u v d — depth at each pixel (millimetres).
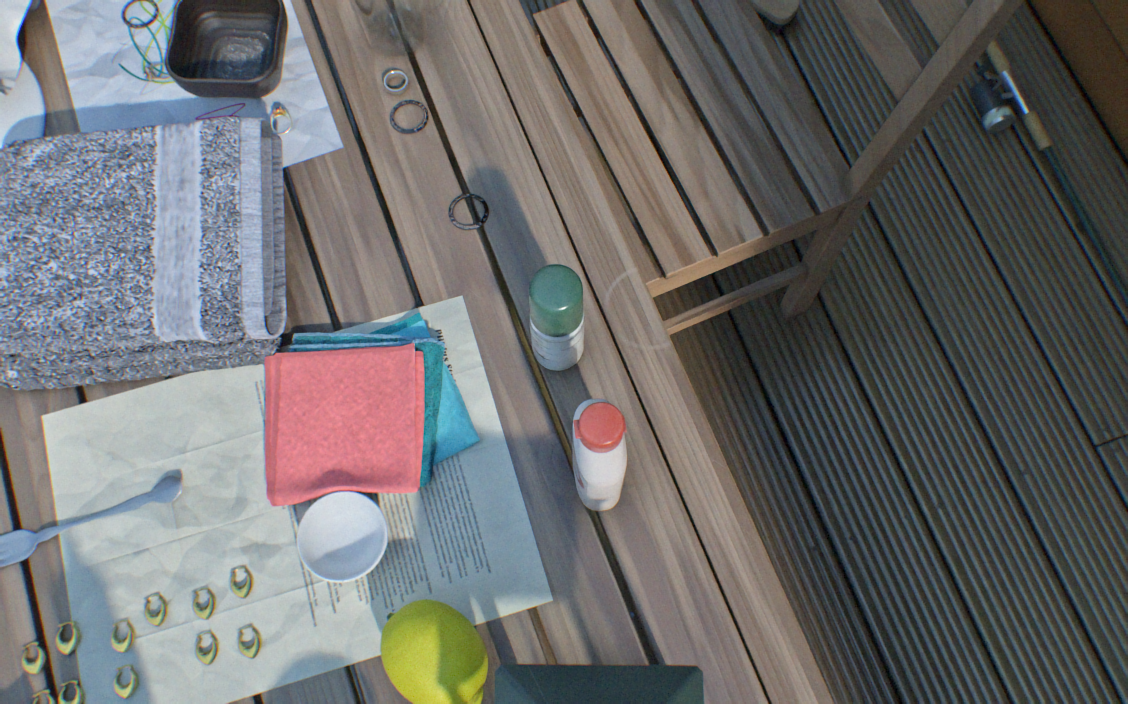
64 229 968
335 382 947
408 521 929
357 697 890
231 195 977
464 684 827
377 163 1048
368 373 949
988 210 1828
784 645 890
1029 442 1692
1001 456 1685
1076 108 1892
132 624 903
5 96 1063
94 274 953
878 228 1820
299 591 910
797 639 891
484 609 903
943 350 1752
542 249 1014
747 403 1720
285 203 1034
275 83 1041
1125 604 1606
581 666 715
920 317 1764
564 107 1066
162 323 939
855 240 1814
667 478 939
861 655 1586
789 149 1371
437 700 825
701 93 1401
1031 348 1744
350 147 1054
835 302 1775
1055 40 1938
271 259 966
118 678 887
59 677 890
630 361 975
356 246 1018
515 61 1085
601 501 883
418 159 1048
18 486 944
